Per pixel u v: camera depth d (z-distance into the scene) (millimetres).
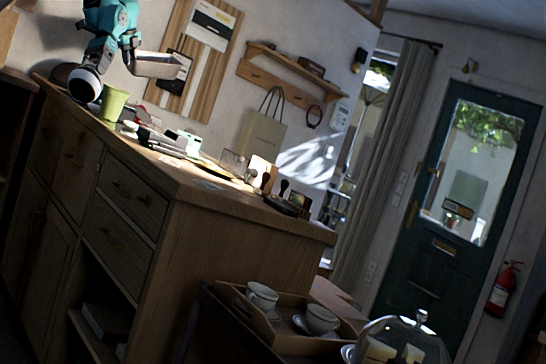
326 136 4176
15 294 2299
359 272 5241
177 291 1549
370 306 5050
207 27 3206
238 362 1773
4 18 2345
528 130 4238
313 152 4138
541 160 4106
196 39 3237
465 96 4746
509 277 4013
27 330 2118
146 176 1614
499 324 4111
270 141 3713
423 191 4896
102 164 1851
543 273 4222
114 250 1671
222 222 1581
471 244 4444
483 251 4349
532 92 4243
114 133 1806
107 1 2072
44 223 2167
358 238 5131
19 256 2327
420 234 4834
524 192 4154
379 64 7209
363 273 5204
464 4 4430
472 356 4223
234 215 1578
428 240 4613
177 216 1483
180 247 1515
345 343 1468
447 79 4895
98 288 1963
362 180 5241
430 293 4552
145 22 3070
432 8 4935
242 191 1811
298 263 1817
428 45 5138
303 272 1843
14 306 2427
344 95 3894
